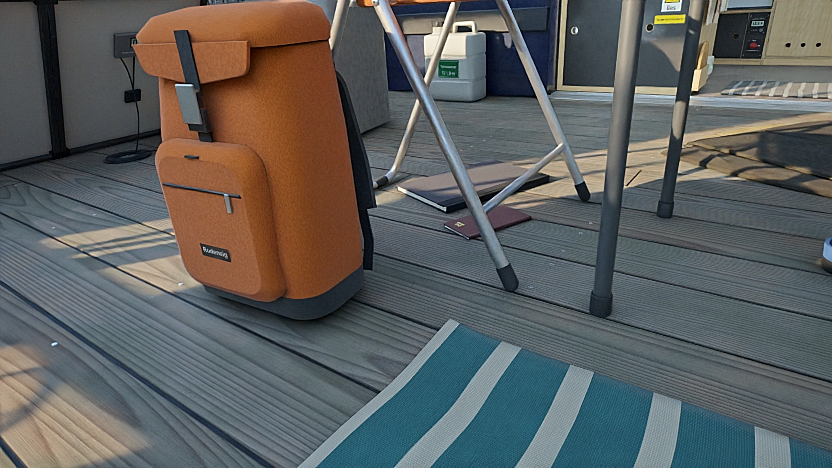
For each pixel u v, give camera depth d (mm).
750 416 563
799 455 508
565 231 1036
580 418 569
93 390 669
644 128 1778
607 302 741
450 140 784
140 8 1739
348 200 757
